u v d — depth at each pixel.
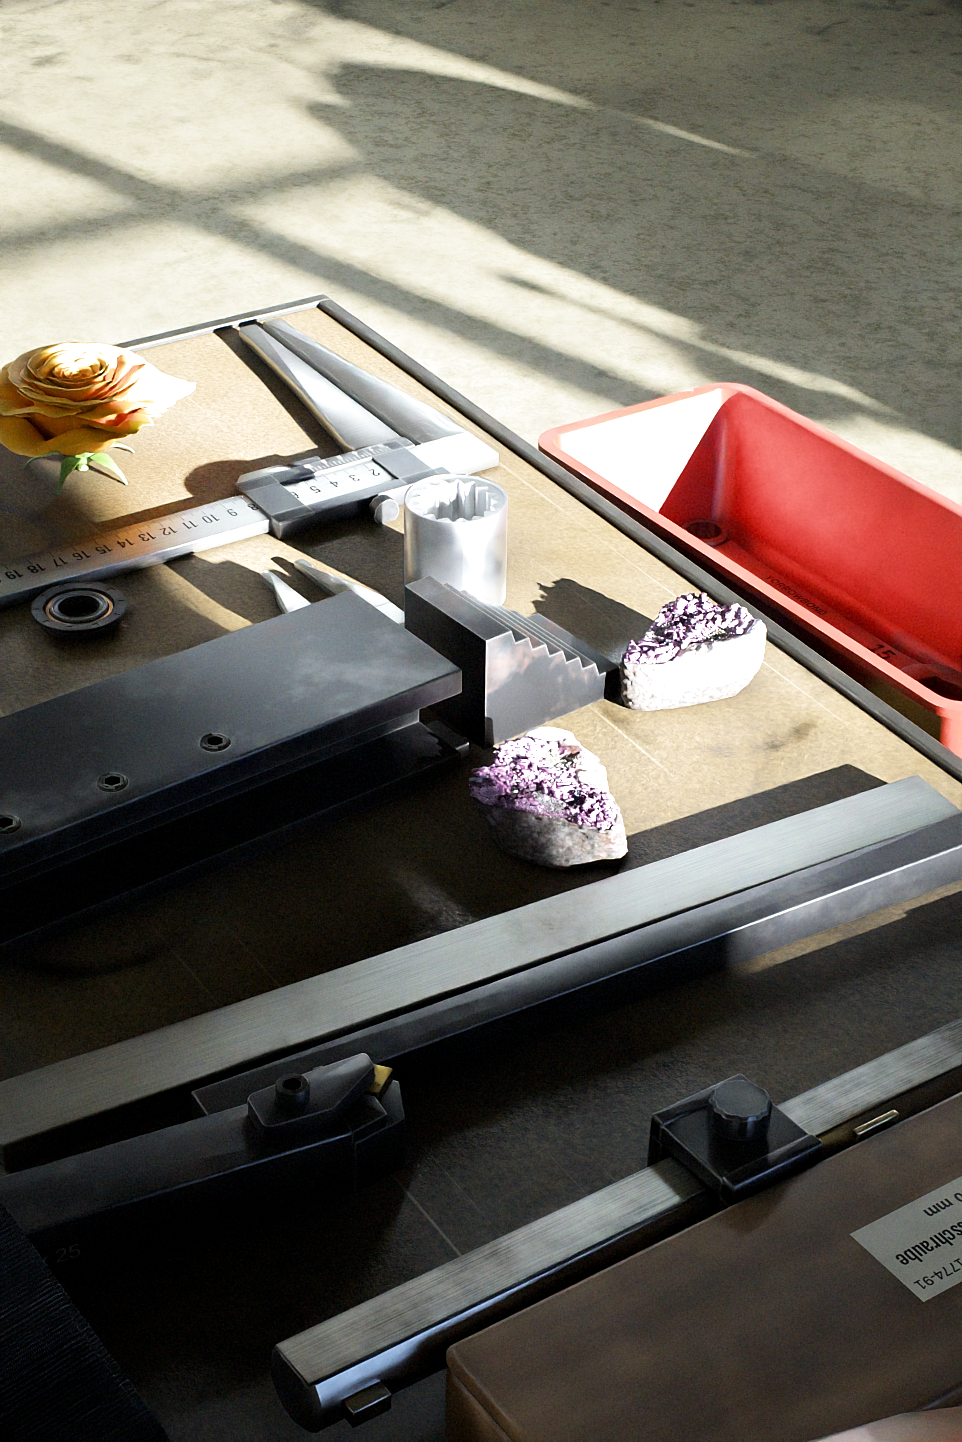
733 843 0.893
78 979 0.843
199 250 3.832
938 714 0.973
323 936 0.863
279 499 1.098
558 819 0.890
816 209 3.992
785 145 4.218
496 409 3.406
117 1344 0.711
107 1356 0.664
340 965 0.850
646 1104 0.795
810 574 1.202
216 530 1.078
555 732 0.921
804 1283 0.687
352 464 1.128
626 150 4.191
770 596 1.046
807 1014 0.832
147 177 4.070
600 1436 0.643
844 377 3.499
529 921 0.855
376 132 4.245
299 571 1.061
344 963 0.851
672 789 0.937
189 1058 0.796
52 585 1.043
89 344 1.127
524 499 1.119
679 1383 0.657
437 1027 0.800
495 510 1.020
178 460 1.145
